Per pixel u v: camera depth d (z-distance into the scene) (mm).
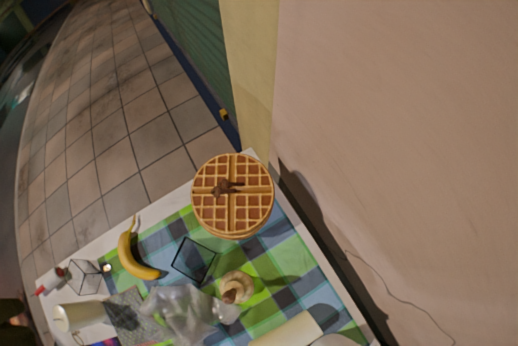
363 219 376
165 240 486
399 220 271
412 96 161
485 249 123
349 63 216
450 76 109
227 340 395
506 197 90
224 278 444
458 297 173
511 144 73
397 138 211
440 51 105
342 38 200
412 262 271
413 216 237
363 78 211
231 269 461
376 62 179
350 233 459
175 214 510
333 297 427
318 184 498
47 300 392
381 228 328
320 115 341
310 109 359
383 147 242
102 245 478
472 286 145
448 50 97
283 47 316
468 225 145
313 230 727
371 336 378
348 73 228
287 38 291
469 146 120
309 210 658
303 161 511
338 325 399
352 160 323
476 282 138
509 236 88
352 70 219
